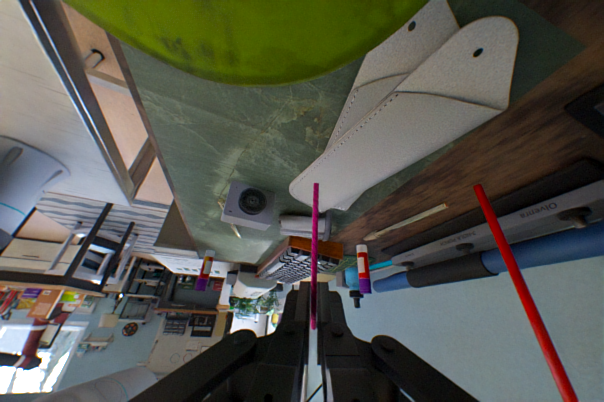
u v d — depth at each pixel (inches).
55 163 18.54
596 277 9.19
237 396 3.01
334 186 7.98
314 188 5.17
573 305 9.64
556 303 10.15
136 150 51.05
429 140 5.39
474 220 10.39
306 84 5.16
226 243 16.50
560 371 5.45
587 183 7.44
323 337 3.23
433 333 15.70
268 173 8.37
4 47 10.71
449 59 4.13
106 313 137.92
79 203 77.42
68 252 121.05
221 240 15.91
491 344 12.24
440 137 5.25
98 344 132.52
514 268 6.77
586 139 6.27
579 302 9.49
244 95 5.49
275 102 5.63
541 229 9.05
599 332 8.83
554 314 10.14
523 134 6.21
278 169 8.12
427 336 16.10
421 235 12.76
